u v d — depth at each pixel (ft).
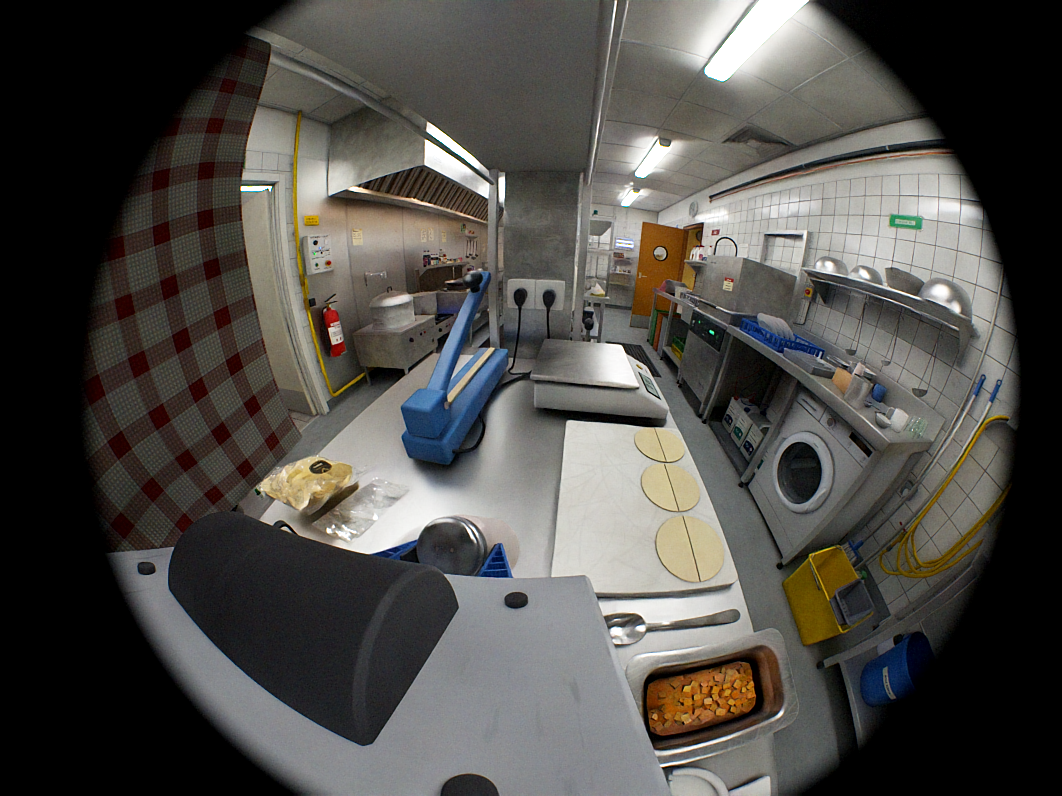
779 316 5.363
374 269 7.684
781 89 1.680
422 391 1.345
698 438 6.360
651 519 1.074
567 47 0.401
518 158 1.556
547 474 1.397
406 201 7.467
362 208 6.164
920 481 1.277
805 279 4.597
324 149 3.714
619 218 18.098
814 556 2.319
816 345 4.432
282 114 1.896
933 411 1.287
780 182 4.604
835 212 3.009
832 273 3.061
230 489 0.294
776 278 4.899
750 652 0.440
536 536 1.058
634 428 1.700
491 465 1.431
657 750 0.228
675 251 13.559
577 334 2.497
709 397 6.752
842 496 2.087
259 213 3.123
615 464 1.399
